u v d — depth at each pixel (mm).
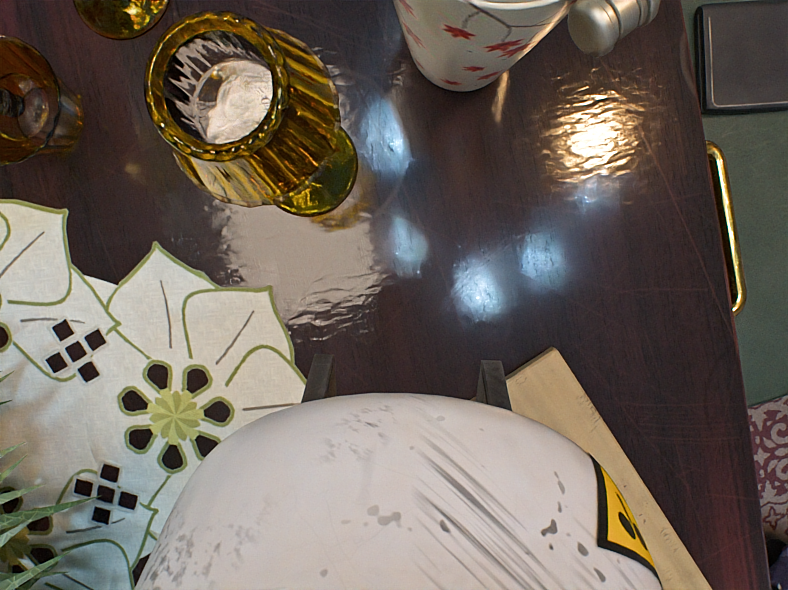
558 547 57
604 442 291
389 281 294
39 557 314
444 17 170
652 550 297
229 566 55
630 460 302
